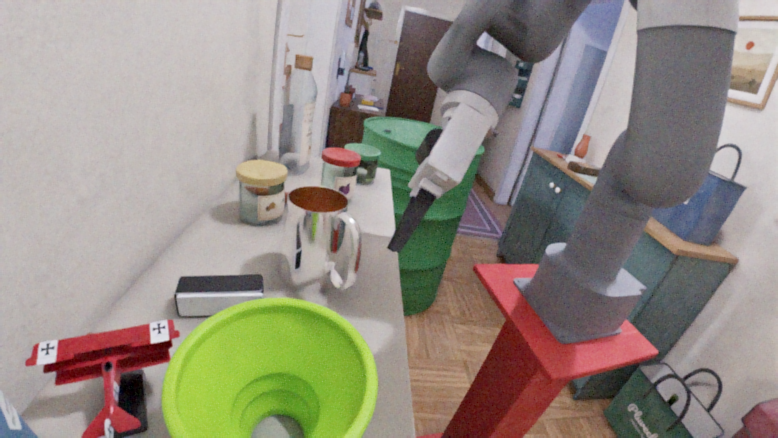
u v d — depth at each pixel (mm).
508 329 499
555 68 2905
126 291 330
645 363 1243
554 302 402
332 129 2234
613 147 347
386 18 5241
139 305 318
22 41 173
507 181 3282
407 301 1603
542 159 1930
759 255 927
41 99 202
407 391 305
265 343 244
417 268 1506
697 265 996
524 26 341
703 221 985
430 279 1600
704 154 223
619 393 1206
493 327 1684
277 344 248
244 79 633
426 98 5892
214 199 591
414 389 1262
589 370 346
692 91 211
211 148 543
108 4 247
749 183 997
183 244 429
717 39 193
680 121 222
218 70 511
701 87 207
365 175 817
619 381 1287
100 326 280
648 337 1156
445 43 379
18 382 196
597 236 369
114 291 329
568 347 376
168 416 151
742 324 943
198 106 470
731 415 892
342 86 2819
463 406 602
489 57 388
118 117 300
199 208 533
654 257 1050
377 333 367
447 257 1635
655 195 255
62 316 250
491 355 535
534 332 392
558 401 1308
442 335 1567
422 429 1110
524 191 2109
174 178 437
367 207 656
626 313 394
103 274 308
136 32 296
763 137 951
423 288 1604
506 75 391
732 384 924
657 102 230
